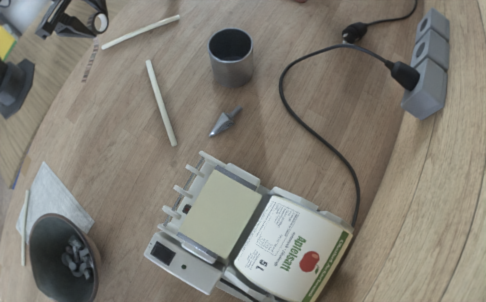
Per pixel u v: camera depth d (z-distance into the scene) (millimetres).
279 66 507
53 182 455
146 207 449
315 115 486
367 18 542
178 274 355
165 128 480
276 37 523
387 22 543
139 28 533
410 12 551
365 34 530
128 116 486
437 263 191
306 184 459
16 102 540
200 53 514
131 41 525
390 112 489
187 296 415
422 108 356
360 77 504
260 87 497
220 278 395
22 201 445
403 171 382
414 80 346
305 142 475
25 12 1741
